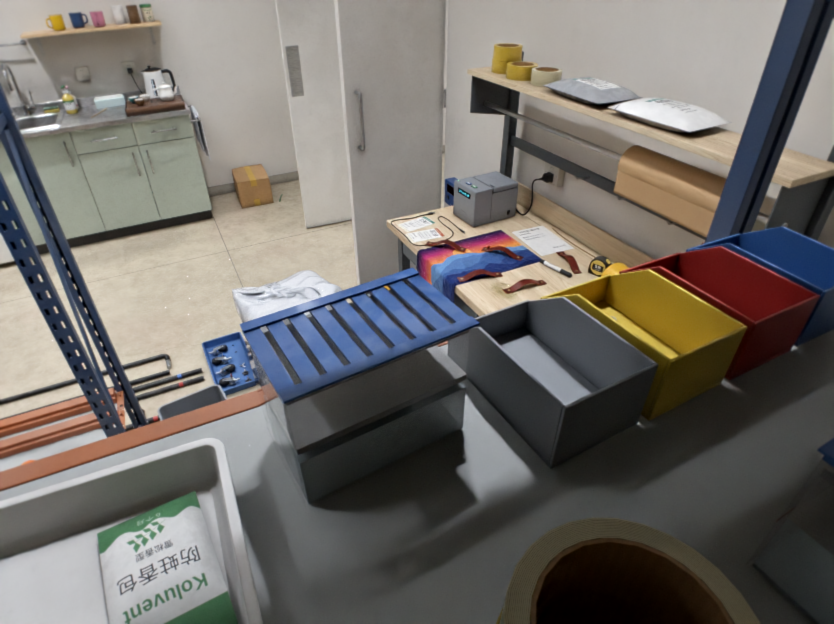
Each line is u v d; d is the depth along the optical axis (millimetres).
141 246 3690
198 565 335
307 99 3364
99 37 3494
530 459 424
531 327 550
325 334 383
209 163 4270
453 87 2550
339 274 3338
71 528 369
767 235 627
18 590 333
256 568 351
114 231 3774
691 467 414
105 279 3329
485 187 2040
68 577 341
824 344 537
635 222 1756
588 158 1871
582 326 477
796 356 522
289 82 3262
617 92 1467
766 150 614
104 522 375
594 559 230
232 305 3068
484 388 476
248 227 3910
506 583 341
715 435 440
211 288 3223
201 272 3382
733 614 196
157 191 3718
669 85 1497
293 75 3248
